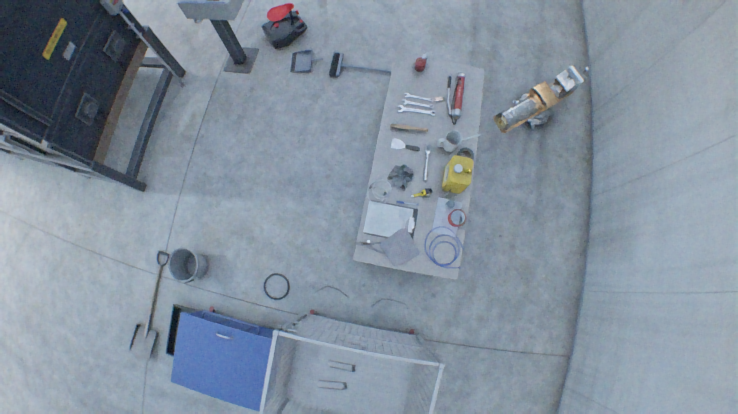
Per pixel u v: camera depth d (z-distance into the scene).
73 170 3.032
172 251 3.194
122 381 2.914
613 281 2.647
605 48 3.244
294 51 3.614
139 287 3.117
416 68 2.605
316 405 2.760
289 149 3.396
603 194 3.075
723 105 1.570
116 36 2.334
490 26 3.704
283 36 3.462
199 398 2.916
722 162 1.582
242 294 3.126
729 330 1.275
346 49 3.618
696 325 1.575
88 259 3.159
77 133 2.214
